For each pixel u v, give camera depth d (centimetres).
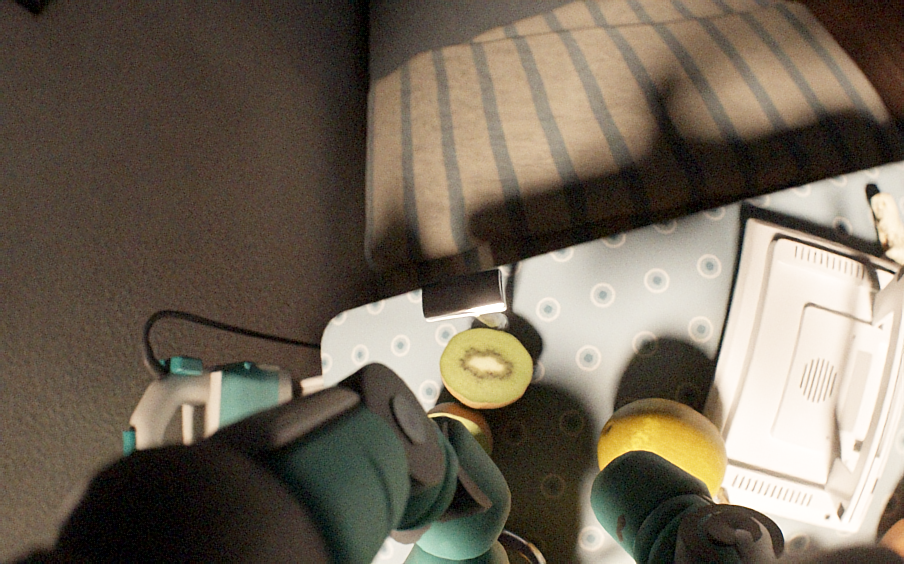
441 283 20.1
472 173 72.7
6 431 18.9
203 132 51.2
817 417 15.6
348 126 101.7
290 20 81.0
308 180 78.1
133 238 37.6
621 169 61.6
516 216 66.9
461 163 74.3
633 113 63.3
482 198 70.4
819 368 15.9
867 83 46.1
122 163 36.7
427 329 29.5
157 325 39.0
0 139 20.7
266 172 65.2
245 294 54.9
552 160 67.1
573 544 21.6
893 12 80.6
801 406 16.1
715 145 56.1
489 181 70.8
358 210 96.9
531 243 71.7
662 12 70.2
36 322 24.4
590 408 23.7
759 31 56.8
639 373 23.1
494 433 25.6
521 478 24.1
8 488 17.3
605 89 66.8
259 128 65.0
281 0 77.9
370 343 31.1
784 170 50.2
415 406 6.7
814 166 47.9
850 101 46.3
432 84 83.8
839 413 15.0
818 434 15.4
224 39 57.3
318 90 89.3
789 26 54.0
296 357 62.7
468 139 75.3
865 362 14.6
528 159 68.9
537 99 71.8
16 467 18.8
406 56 106.2
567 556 21.5
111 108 35.0
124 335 34.3
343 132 98.1
